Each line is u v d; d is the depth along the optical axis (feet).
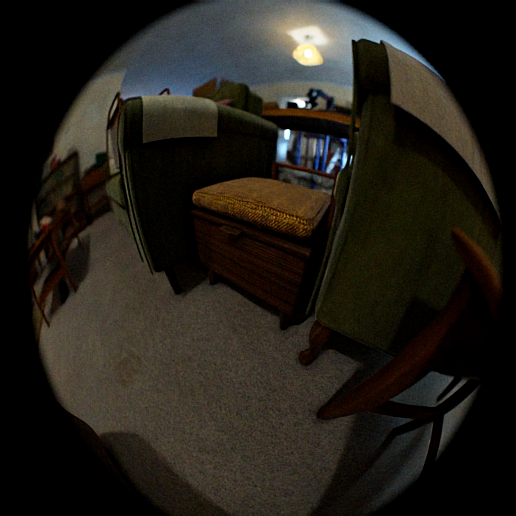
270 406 0.973
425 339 0.247
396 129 0.258
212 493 0.318
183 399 0.898
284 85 8.071
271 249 1.072
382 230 0.459
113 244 2.501
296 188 1.396
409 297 0.470
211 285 1.936
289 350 1.374
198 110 0.951
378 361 1.211
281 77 7.207
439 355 0.185
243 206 1.026
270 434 0.794
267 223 0.986
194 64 4.253
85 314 1.050
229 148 1.583
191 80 6.295
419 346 0.264
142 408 0.692
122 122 0.483
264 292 1.325
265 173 2.526
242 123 1.520
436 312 0.380
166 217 1.219
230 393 1.026
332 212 2.004
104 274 1.742
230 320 1.579
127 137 0.561
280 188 1.341
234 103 1.832
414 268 0.416
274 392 1.066
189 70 4.778
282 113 2.368
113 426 0.372
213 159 1.452
